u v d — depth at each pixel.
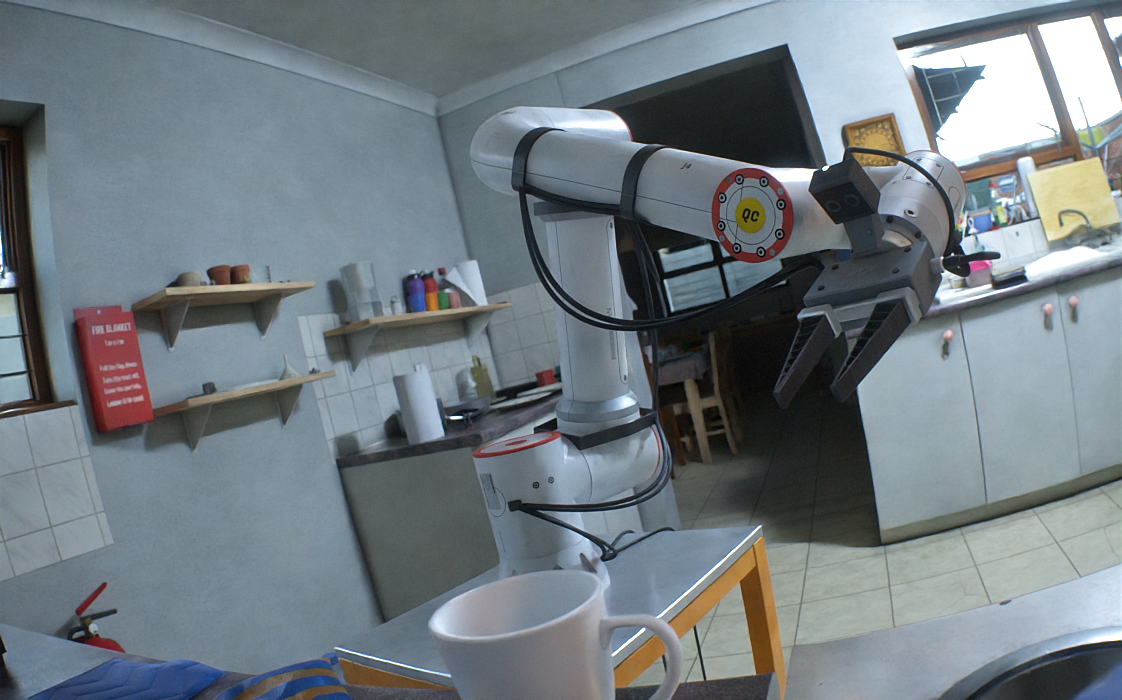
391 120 3.393
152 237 1.951
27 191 1.661
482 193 3.763
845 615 2.151
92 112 1.780
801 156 7.714
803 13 3.077
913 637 0.360
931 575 2.191
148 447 1.784
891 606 2.087
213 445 2.011
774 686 0.388
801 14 3.081
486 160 0.834
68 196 1.672
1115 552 1.706
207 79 2.273
